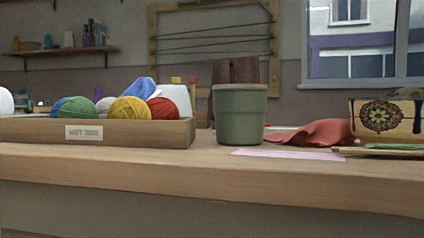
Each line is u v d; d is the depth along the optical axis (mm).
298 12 2858
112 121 575
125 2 3408
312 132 559
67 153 493
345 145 583
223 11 3079
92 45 3319
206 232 470
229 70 887
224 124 597
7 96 1348
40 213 565
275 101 2933
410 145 434
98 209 527
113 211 519
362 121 524
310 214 424
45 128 613
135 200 506
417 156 426
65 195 548
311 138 570
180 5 3132
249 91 576
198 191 403
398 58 2703
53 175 473
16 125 631
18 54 3656
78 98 640
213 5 3070
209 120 1033
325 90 2791
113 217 519
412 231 389
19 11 3855
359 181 344
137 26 3366
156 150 529
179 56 3223
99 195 527
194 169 405
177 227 484
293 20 2873
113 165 441
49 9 3717
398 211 334
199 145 595
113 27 3455
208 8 3125
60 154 483
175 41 3235
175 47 3235
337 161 417
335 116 2766
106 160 445
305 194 362
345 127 570
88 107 632
